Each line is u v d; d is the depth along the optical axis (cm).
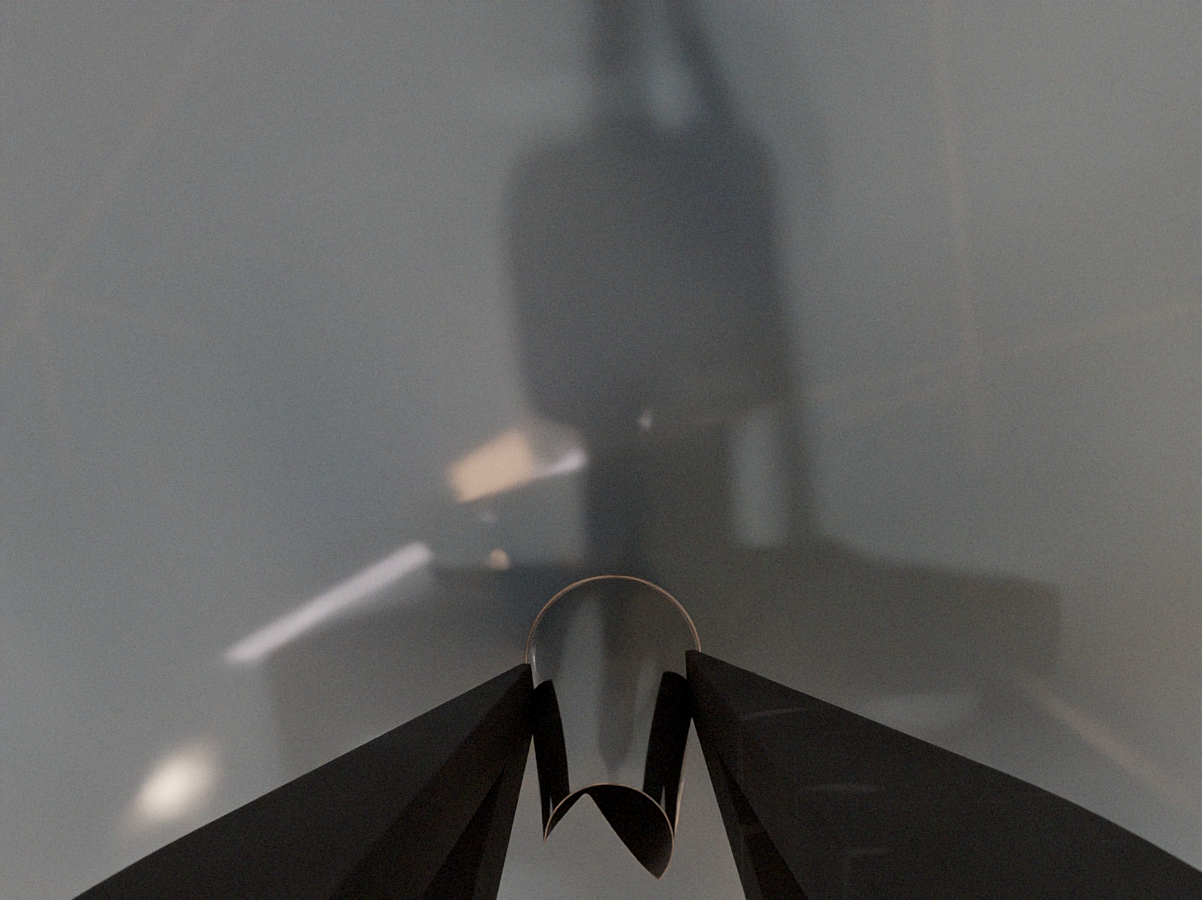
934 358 11.5
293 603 12.2
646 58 11.0
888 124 11.1
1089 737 12.4
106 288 11.6
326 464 11.9
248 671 12.4
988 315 11.4
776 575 12.1
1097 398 11.6
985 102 11.0
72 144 11.3
